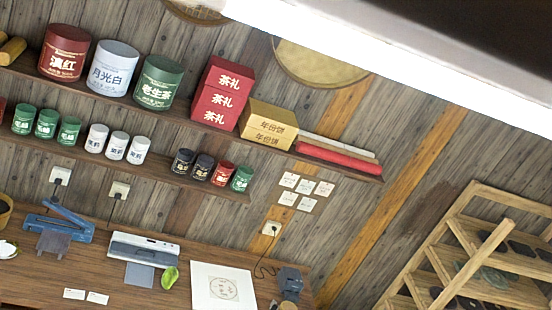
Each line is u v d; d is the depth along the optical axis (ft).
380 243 10.436
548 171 9.976
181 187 8.991
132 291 8.191
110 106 8.070
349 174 8.286
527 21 1.359
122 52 7.004
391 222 10.164
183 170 8.266
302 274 10.365
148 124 8.321
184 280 8.870
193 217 9.367
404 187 9.726
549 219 10.691
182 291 8.630
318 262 10.497
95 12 7.269
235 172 9.045
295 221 9.833
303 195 9.507
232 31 7.671
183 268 9.115
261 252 10.147
